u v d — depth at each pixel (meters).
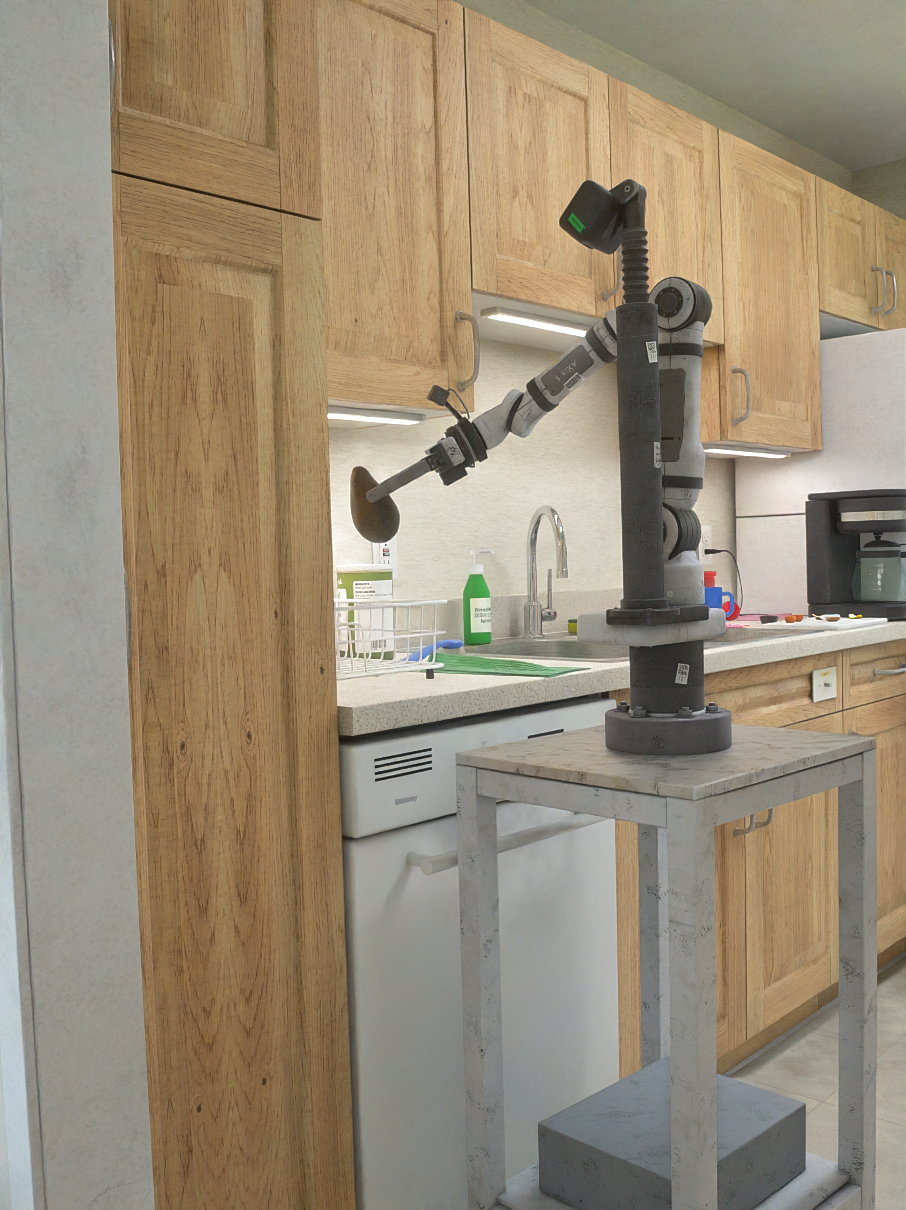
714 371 2.849
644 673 1.556
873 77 3.262
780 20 2.895
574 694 1.875
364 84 1.966
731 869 2.300
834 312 3.266
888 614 2.896
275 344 1.475
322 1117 1.526
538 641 2.618
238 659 1.429
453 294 2.126
